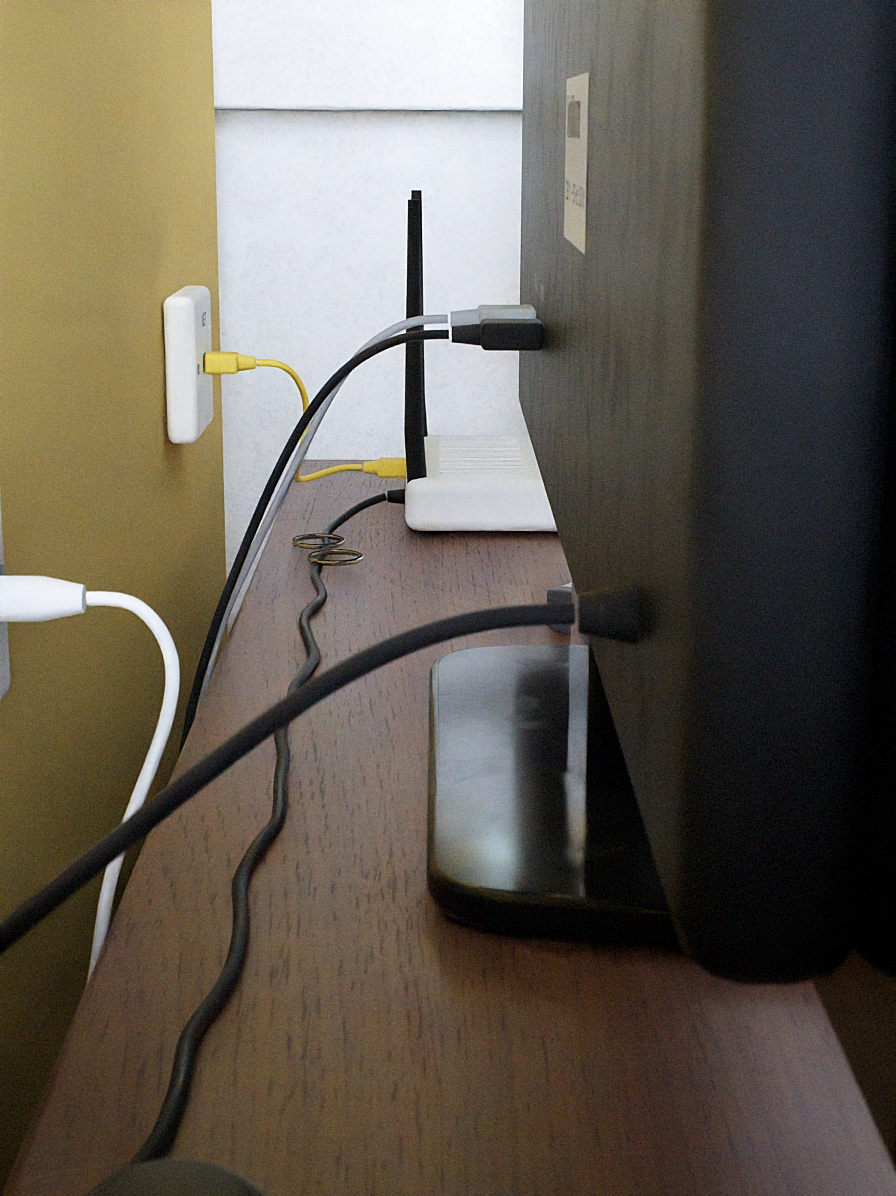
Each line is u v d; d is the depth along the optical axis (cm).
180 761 70.2
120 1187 30.4
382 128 135.6
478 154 136.3
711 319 30.4
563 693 73.2
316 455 141.3
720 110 29.6
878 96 29.1
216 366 105.0
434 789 62.8
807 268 29.6
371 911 56.8
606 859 56.7
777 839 32.0
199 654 118.8
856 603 31.1
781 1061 47.8
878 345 30.2
